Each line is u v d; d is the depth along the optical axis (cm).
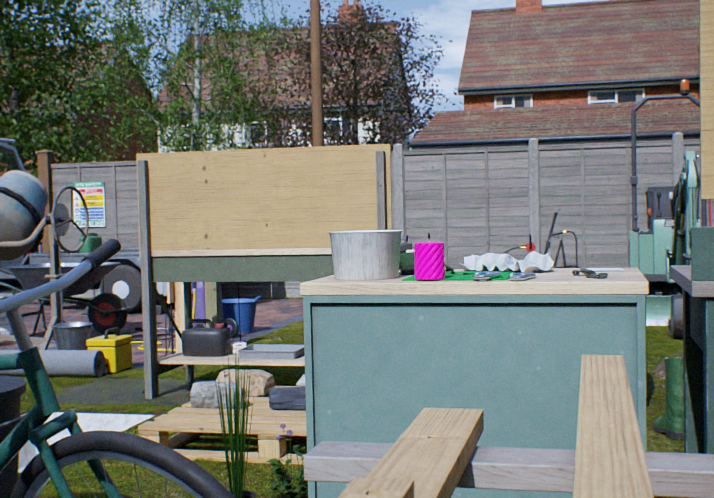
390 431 230.7
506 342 223.2
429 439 124.1
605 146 1115.4
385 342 229.9
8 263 1486.6
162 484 376.0
